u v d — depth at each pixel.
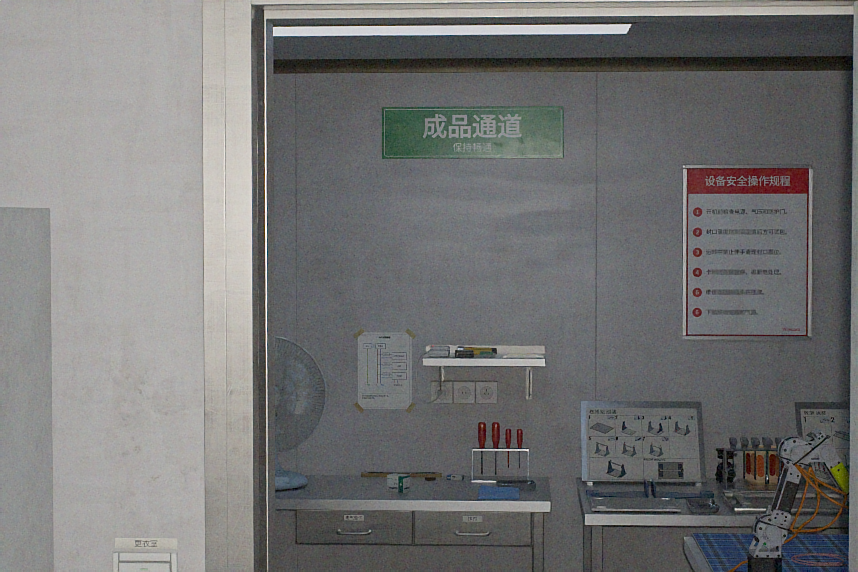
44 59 2.124
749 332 6.151
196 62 2.113
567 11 2.127
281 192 6.235
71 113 2.125
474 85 6.179
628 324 6.181
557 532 6.226
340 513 5.698
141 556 2.132
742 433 6.172
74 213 2.130
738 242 6.140
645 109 6.147
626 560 6.215
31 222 1.999
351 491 5.832
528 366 5.967
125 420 2.136
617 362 6.189
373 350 6.238
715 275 6.150
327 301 6.241
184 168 2.119
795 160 6.123
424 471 6.245
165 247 2.125
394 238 6.218
